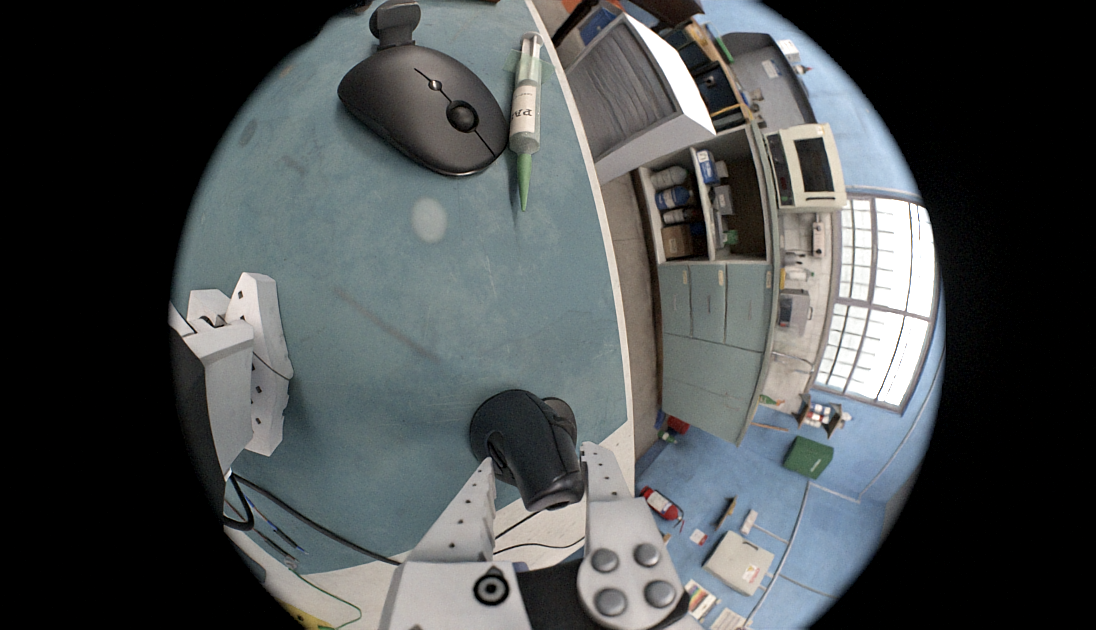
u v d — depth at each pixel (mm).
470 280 98
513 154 94
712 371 1189
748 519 889
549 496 52
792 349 1008
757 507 954
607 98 403
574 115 109
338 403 68
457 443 107
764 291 762
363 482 75
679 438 2021
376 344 78
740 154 755
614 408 182
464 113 61
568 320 136
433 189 78
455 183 83
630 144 476
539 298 121
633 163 695
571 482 57
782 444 1152
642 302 1425
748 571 510
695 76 662
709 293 1050
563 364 140
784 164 473
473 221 93
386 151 59
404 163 66
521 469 62
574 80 413
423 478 97
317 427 61
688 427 2053
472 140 72
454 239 90
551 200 113
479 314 104
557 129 103
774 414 1219
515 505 143
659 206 1187
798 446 929
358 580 59
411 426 91
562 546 202
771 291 729
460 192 86
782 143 415
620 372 176
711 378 1210
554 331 131
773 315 744
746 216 1008
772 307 738
